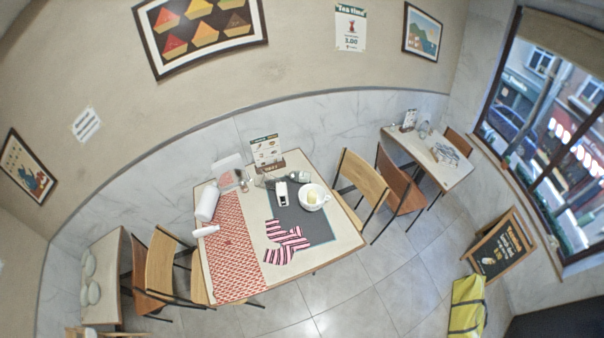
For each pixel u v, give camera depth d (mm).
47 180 305
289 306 1254
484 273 874
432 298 1075
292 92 792
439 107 1190
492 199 977
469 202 1347
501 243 708
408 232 1464
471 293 767
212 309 1184
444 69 778
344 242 725
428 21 394
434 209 1554
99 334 522
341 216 795
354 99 933
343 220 783
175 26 304
